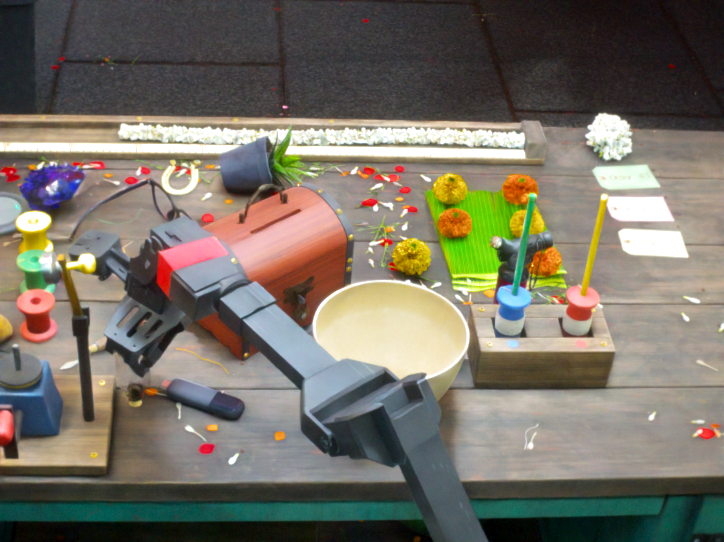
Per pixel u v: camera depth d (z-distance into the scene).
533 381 1.597
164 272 1.292
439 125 2.033
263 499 1.469
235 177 1.851
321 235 1.609
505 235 1.849
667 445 1.538
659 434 1.552
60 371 1.571
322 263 1.621
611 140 2.020
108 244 1.397
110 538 1.785
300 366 1.213
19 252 1.751
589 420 1.565
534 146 1.986
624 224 1.899
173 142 1.969
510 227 1.866
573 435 1.542
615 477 1.492
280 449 1.493
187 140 1.970
